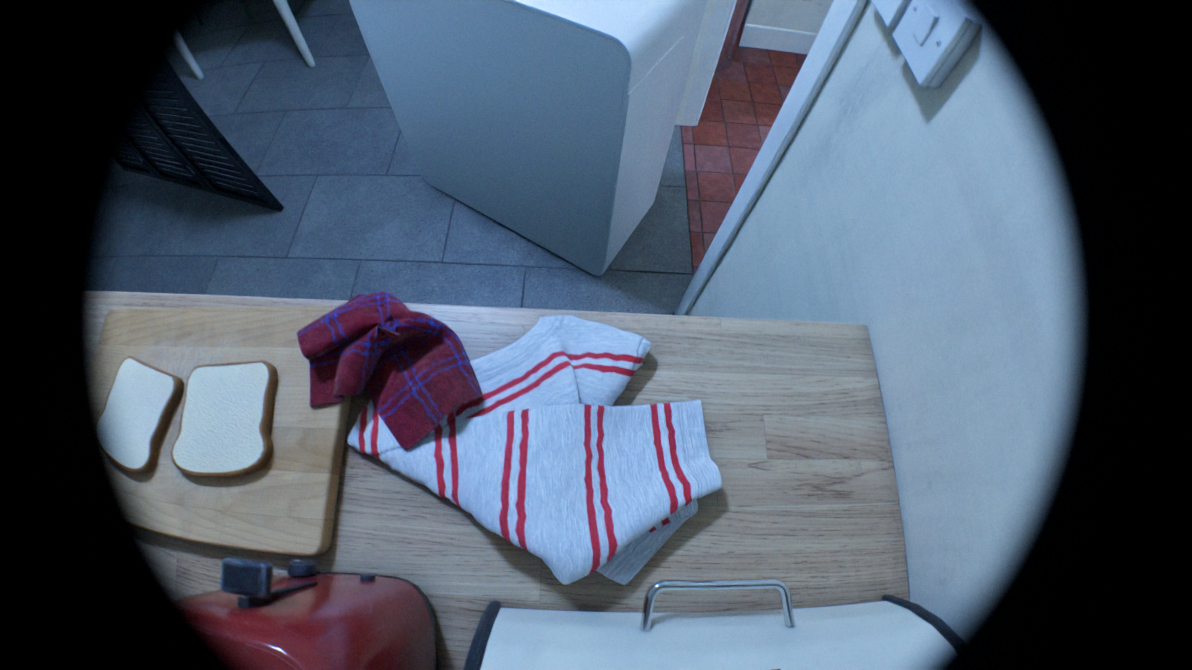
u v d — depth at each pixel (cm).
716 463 42.3
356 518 39.1
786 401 45.0
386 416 41.0
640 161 114.2
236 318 44.4
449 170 148.3
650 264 156.7
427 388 41.2
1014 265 29.9
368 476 40.7
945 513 35.3
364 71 195.5
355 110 184.5
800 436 43.5
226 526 36.0
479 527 39.3
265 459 38.0
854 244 52.7
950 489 35.1
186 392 39.6
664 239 161.2
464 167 140.9
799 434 43.6
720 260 106.5
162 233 156.8
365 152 174.4
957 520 33.7
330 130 179.4
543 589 37.4
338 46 203.9
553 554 33.7
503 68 94.4
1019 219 29.3
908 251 42.9
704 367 46.2
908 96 42.0
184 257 152.5
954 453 35.2
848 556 38.9
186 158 142.5
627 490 38.6
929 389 39.1
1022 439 28.1
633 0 78.5
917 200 41.5
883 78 46.0
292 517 36.8
